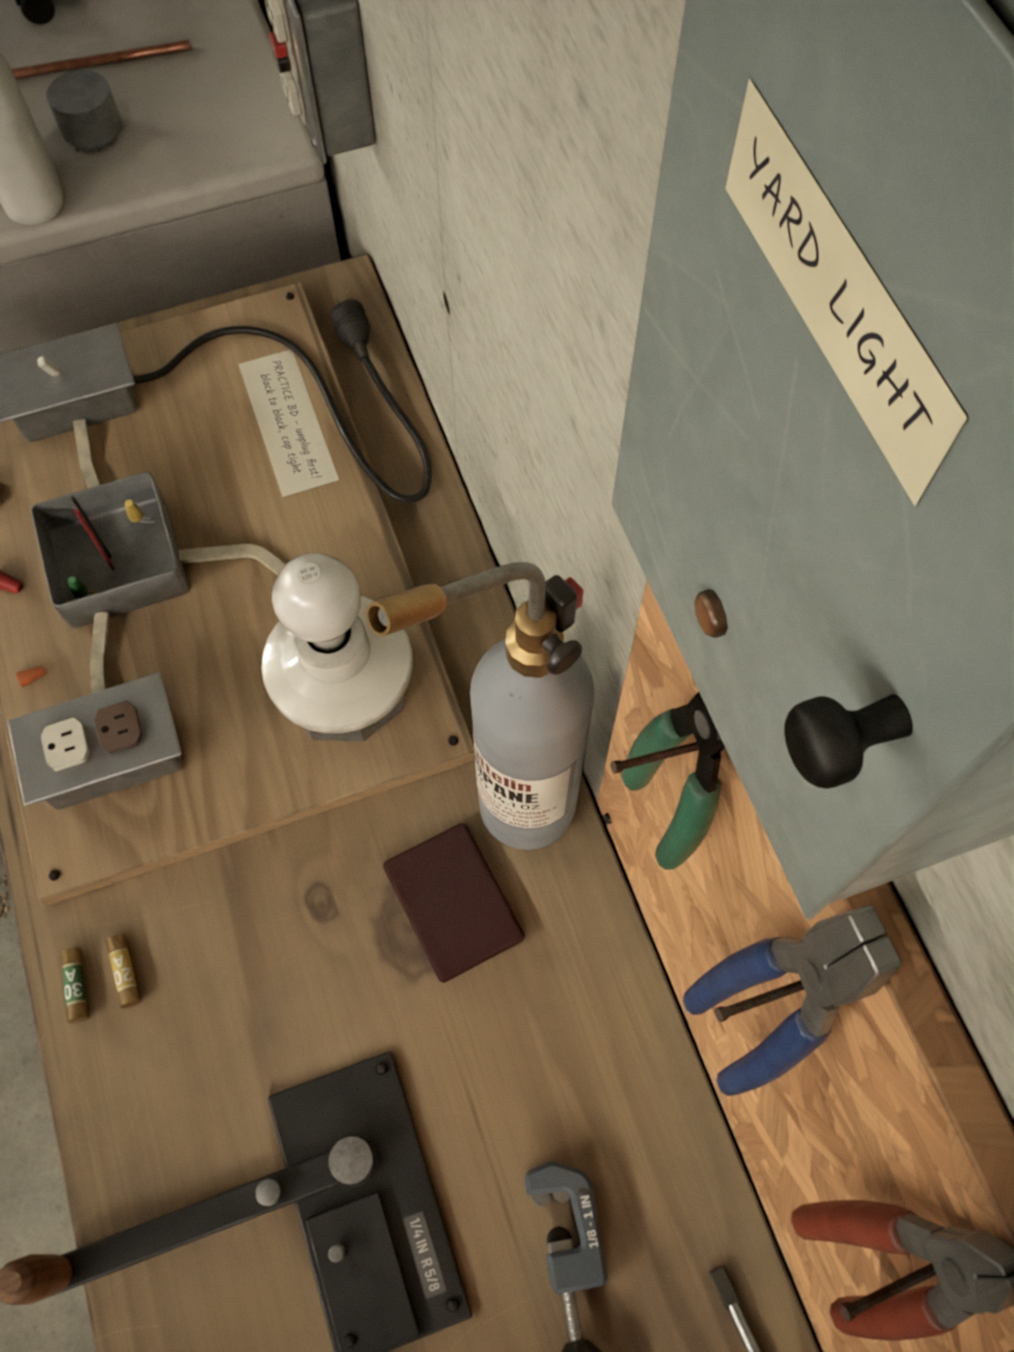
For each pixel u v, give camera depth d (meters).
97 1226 0.767
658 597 0.323
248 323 1.056
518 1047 0.813
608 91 0.415
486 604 0.957
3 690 0.906
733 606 0.268
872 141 0.157
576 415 0.594
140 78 1.178
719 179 0.205
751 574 0.250
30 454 0.998
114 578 0.945
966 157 0.140
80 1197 0.774
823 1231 0.448
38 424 0.984
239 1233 0.765
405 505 0.997
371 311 1.085
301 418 1.012
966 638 0.175
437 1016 0.822
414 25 0.660
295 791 0.872
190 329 1.054
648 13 0.363
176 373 1.033
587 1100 0.798
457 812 0.884
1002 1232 0.353
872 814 0.229
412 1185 0.771
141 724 0.843
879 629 0.201
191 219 1.152
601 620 0.685
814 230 0.178
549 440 0.667
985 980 0.353
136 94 1.169
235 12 1.219
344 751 0.885
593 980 0.832
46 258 1.133
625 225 0.441
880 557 0.192
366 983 0.831
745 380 0.221
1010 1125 0.363
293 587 0.745
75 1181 0.778
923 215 0.151
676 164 0.220
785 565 0.231
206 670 0.913
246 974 0.834
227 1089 0.802
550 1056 0.810
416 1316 0.739
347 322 1.046
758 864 0.474
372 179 0.971
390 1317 0.734
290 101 0.879
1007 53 0.128
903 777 0.210
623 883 0.861
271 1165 0.782
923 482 0.171
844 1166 0.494
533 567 0.540
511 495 0.828
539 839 0.843
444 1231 0.760
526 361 0.659
